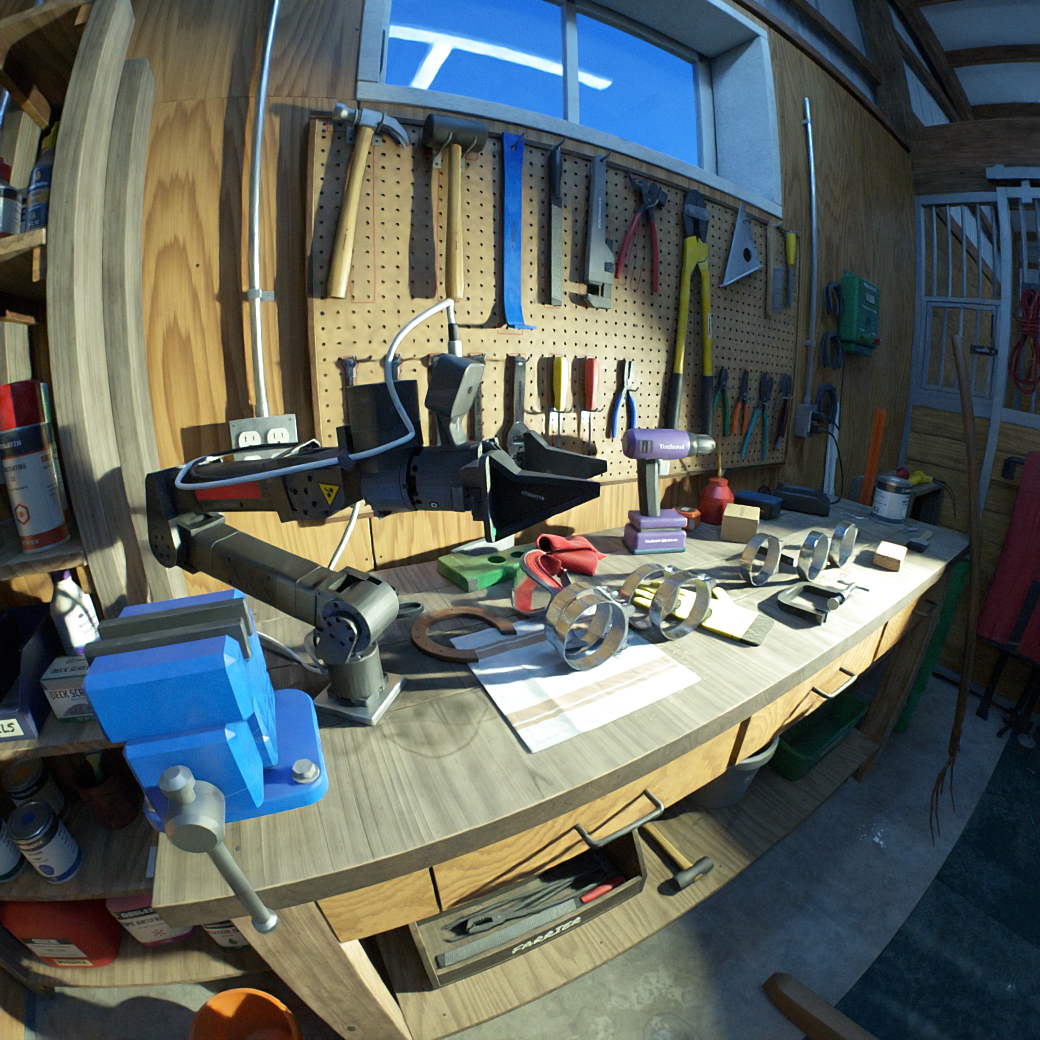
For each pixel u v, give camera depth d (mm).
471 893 431
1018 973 459
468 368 346
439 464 372
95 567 417
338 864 307
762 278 1089
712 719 475
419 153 653
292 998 705
